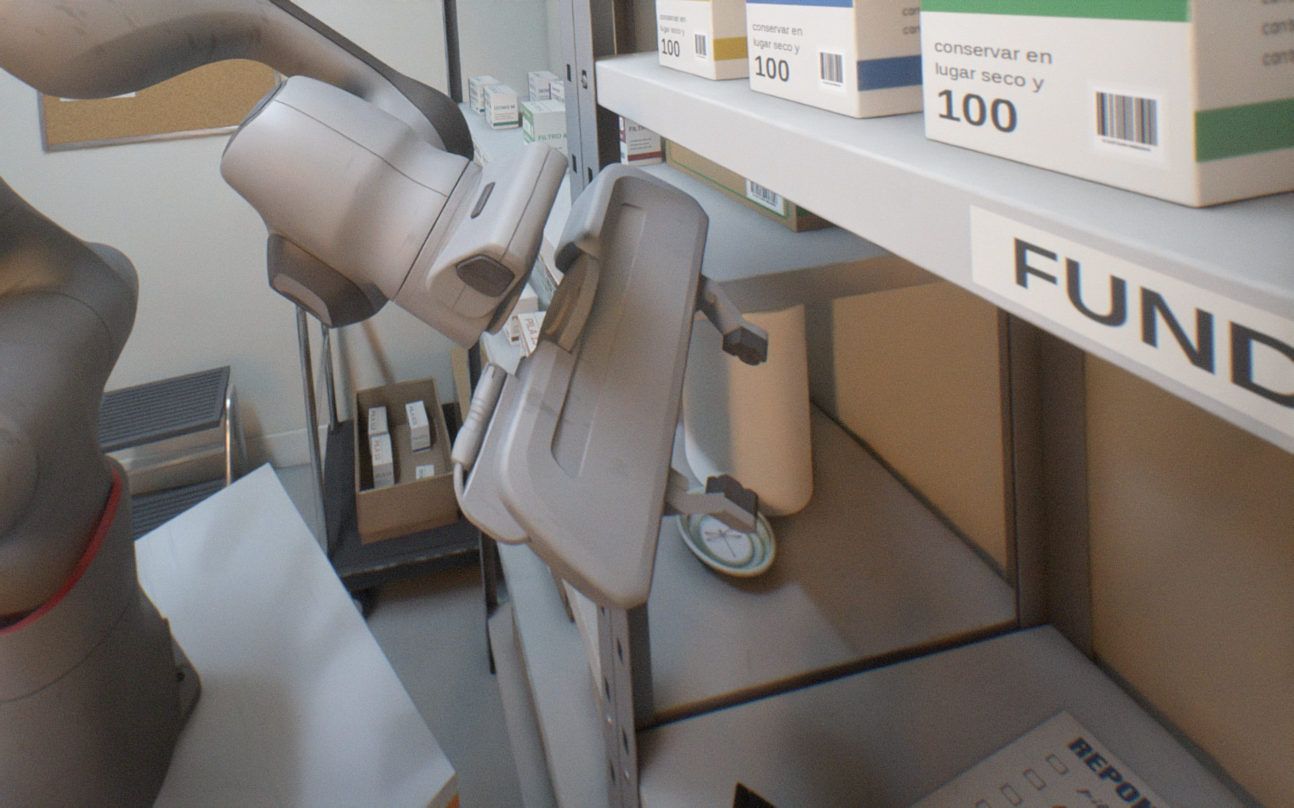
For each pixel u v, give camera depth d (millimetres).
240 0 400
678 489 262
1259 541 403
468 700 1205
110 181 1744
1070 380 495
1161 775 423
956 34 188
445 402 1908
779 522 633
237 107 1782
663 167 755
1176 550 447
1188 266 117
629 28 1280
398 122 337
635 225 343
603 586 229
